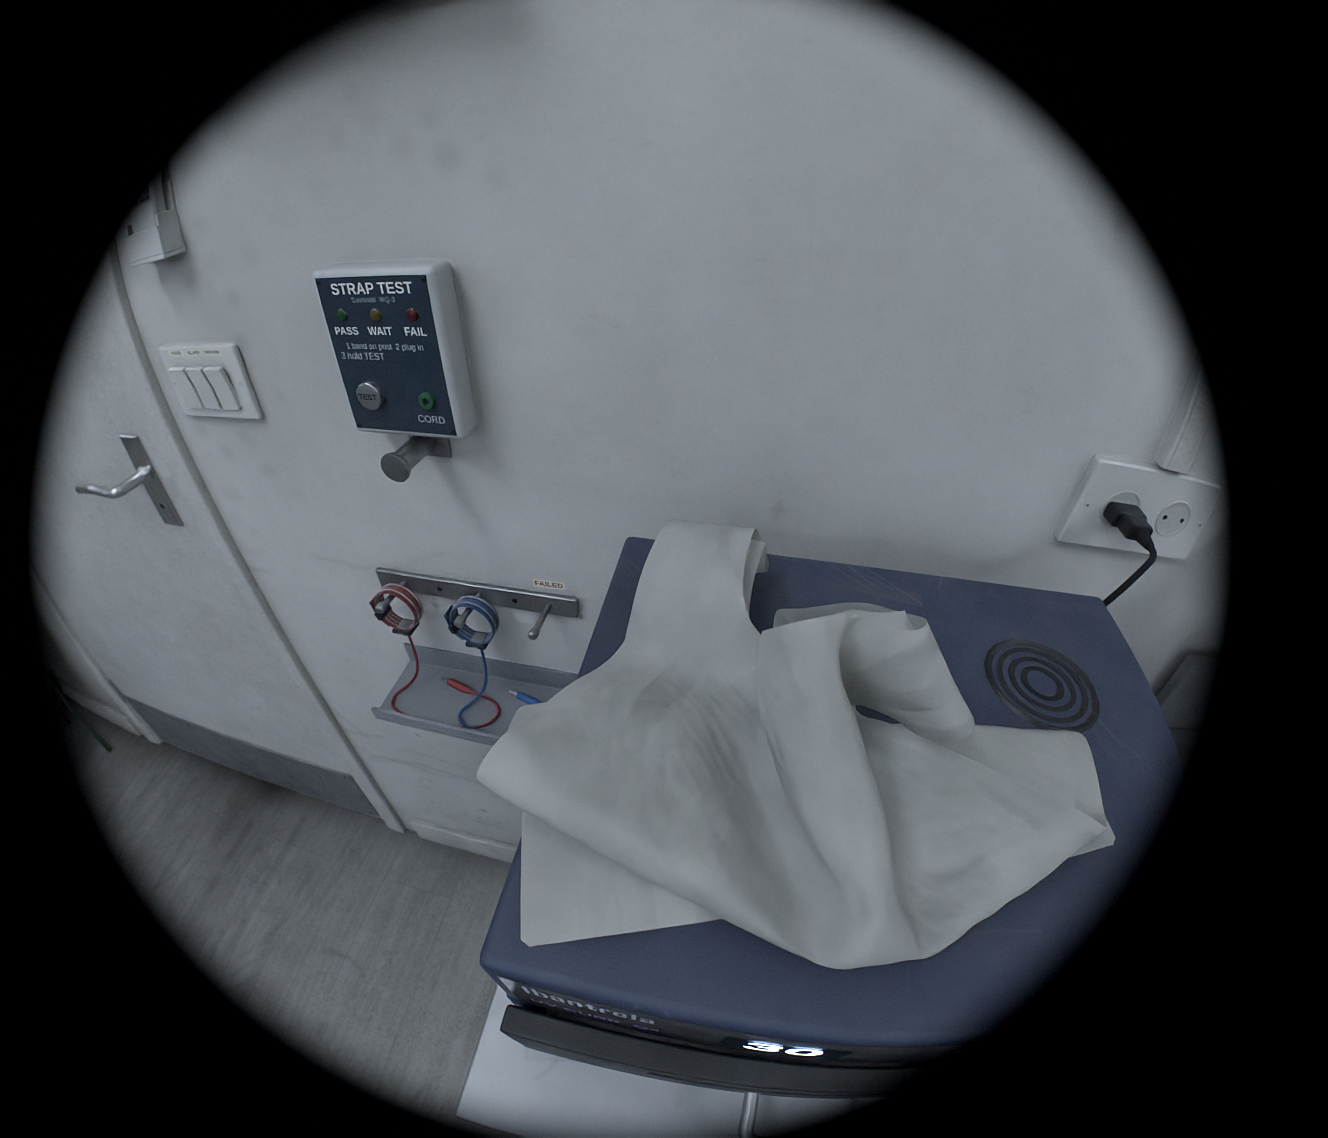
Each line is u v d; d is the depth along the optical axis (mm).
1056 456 402
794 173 329
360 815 1287
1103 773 250
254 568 729
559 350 441
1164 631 474
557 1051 242
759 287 379
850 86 290
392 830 1261
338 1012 929
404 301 403
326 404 524
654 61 304
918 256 342
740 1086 215
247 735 1158
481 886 1165
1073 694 293
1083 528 423
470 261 409
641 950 200
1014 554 465
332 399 519
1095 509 410
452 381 442
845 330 384
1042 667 311
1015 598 362
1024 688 299
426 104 342
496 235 393
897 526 475
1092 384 361
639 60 305
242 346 500
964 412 400
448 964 1029
